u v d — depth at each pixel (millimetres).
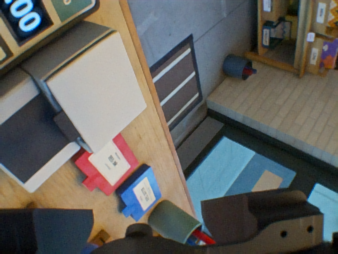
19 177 243
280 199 115
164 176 544
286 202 115
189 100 2188
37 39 227
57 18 232
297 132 1959
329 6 1760
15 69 232
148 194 492
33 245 108
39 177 262
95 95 249
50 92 220
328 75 2279
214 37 2113
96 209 423
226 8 2079
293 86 2277
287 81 2332
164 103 1956
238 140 2238
